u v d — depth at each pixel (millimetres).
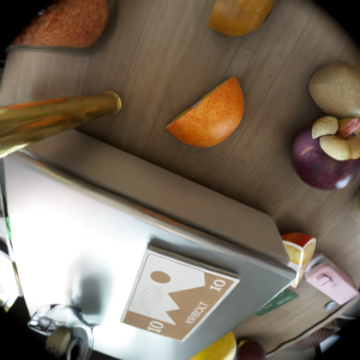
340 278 224
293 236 204
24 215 139
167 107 186
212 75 169
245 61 161
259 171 204
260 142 191
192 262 132
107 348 243
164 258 130
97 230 134
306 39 145
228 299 152
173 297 151
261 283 139
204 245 128
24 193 128
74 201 125
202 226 149
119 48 167
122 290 164
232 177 211
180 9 148
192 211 157
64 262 158
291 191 210
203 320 161
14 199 133
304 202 214
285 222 229
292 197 213
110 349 243
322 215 218
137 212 125
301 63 155
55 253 154
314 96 146
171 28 156
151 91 181
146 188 158
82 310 195
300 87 164
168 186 174
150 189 159
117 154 185
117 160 176
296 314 314
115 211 124
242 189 216
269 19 143
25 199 131
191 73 170
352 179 140
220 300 144
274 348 385
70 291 180
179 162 211
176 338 184
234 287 144
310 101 167
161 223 126
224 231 152
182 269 133
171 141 201
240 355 332
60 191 123
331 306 293
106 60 173
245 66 162
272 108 175
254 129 186
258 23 118
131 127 199
